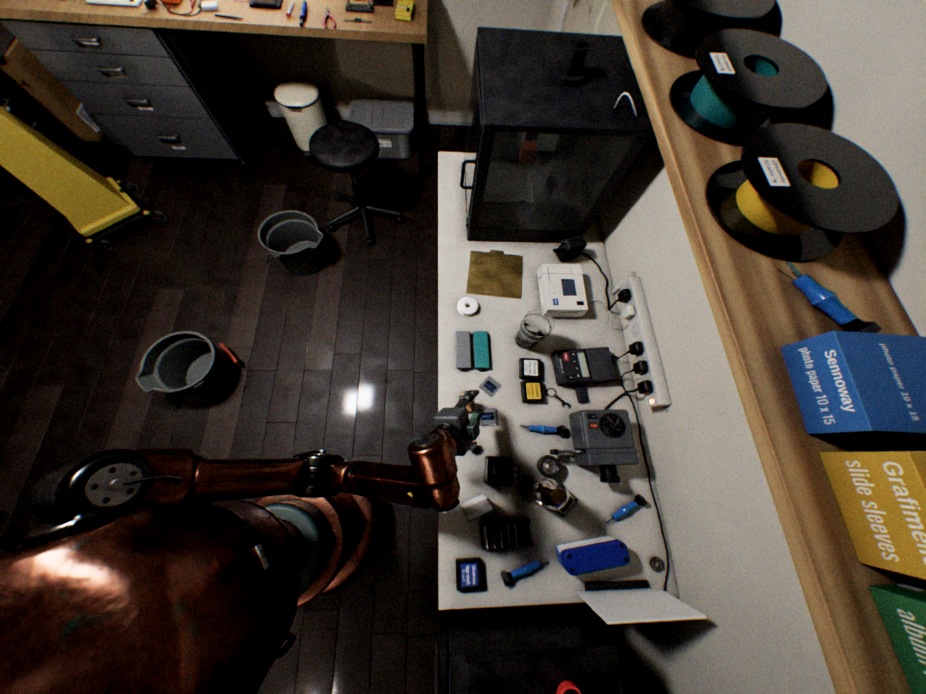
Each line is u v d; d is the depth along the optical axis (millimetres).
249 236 2061
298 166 2285
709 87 533
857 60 500
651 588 851
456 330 1084
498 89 828
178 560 455
